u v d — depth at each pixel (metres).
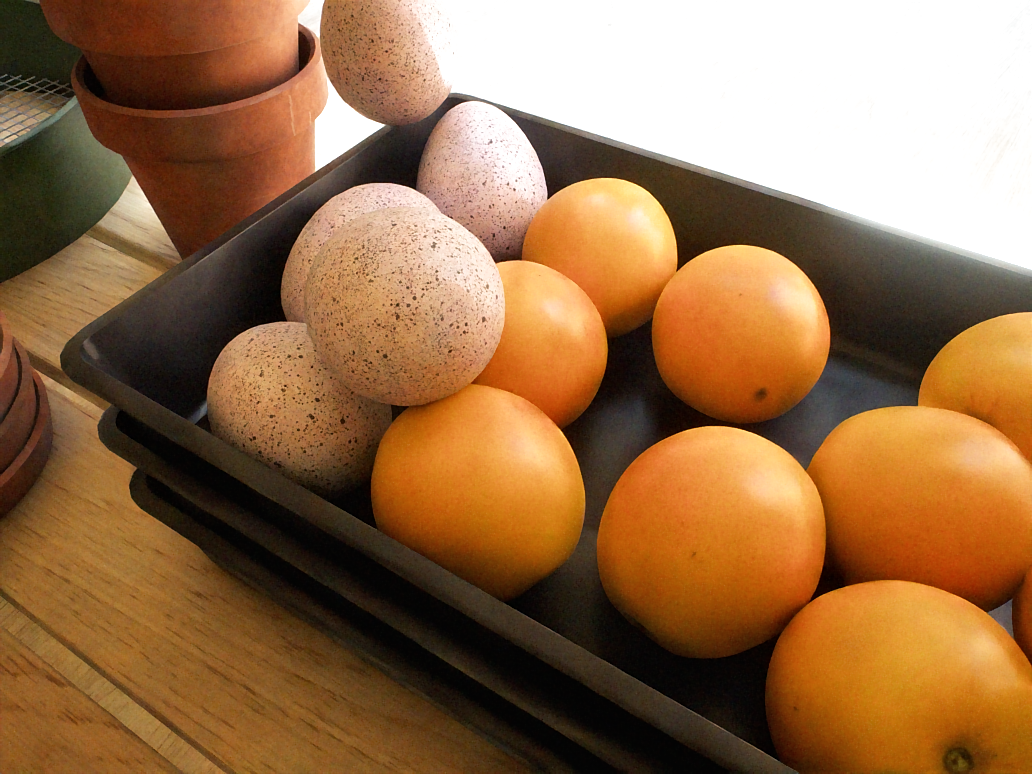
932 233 0.966
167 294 0.304
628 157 0.368
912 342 0.341
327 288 0.228
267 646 0.340
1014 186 1.035
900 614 0.199
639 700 0.195
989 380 0.262
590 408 0.333
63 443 0.415
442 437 0.237
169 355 0.313
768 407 0.294
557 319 0.276
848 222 0.330
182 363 0.319
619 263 0.314
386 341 0.221
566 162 0.387
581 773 0.252
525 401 0.257
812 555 0.225
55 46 0.633
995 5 1.427
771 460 0.232
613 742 0.223
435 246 0.225
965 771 0.180
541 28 1.364
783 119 1.153
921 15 1.398
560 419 0.289
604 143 0.371
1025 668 0.192
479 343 0.231
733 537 0.218
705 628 0.224
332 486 0.267
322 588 0.299
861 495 0.237
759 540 0.218
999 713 0.181
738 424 0.326
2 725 0.317
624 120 1.152
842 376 0.345
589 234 0.315
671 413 0.331
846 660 0.196
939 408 0.276
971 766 0.180
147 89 0.403
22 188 0.488
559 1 1.441
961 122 1.146
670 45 1.318
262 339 0.273
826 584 0.277
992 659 0.188
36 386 0.410
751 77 1.241
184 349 0.318
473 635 0.250
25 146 0.481
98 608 0.352
